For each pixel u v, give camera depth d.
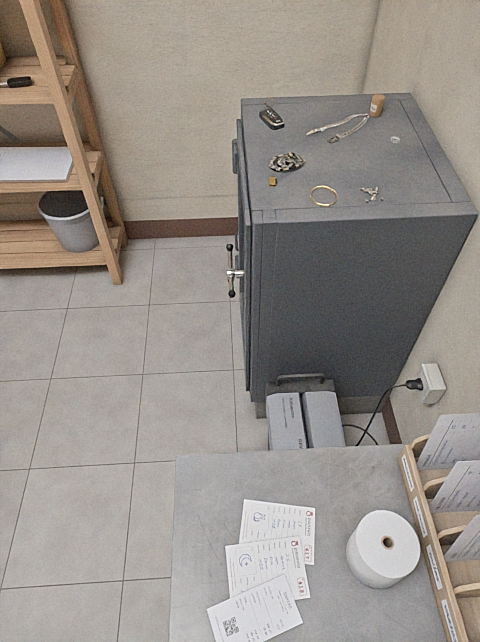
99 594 1.277
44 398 1.649
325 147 1.085
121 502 1.426
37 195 1.946
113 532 1.374
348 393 1.486
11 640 1.216
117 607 1.258
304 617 0.608
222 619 0.606
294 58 1.576
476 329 0.968
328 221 0.929
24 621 1.241
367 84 1.608
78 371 1.717
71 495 1.440
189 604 0.617
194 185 1.947
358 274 1.054
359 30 1.521
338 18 1.490
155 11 1.448
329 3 1.457
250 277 1.082
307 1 1.449
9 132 1.728
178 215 2.064
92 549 1.346
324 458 0.738
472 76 0.945
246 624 0.602
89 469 1.490
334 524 0.677
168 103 1.672
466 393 1.022
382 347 1.291
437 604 0.614
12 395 1.657
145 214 2.050
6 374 1.711
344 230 0.950
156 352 1.767
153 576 1.303
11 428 1.579
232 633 0.597
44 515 1.405
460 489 0.626
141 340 1.802
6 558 1.334
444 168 1.030
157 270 2.034
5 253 1.907
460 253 1.020
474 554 0.622
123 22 1.467
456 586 0.619
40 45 1.249
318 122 1.153
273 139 1.107
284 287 1.076
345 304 1.136
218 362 1.737
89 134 1.699
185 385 1.677
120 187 1.936
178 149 1.815
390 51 1.383
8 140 1.752
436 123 1.108
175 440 1.548
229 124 1.746
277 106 1.203
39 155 1.698
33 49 1.515
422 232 0.965
